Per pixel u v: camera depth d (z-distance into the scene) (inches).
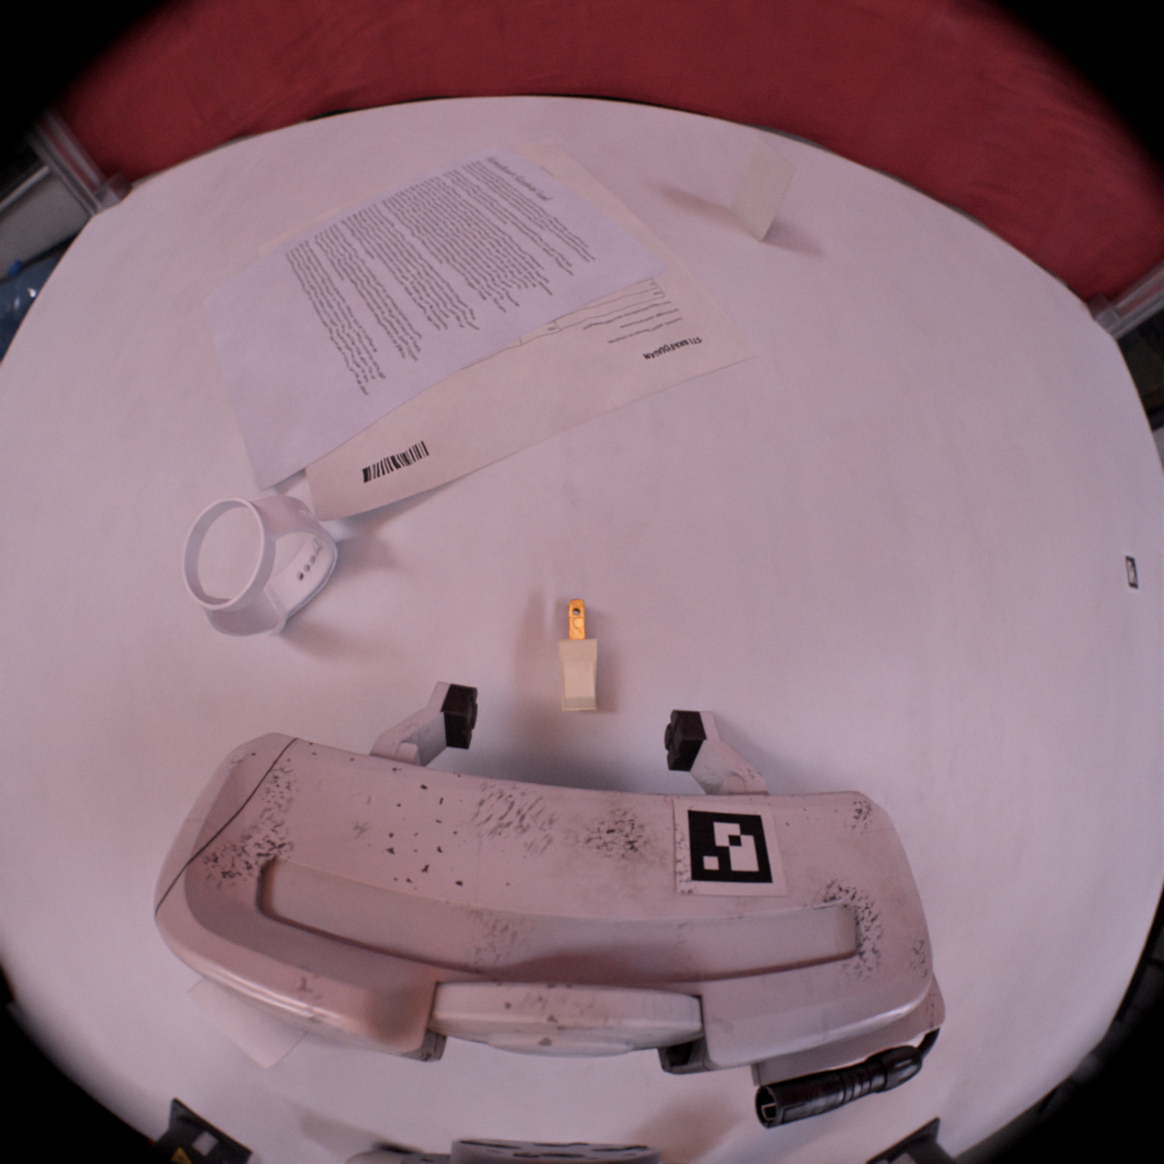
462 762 7.60
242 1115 4.79
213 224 10.01
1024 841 7.61
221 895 2.51
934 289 10.87
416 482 8.33
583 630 7.38
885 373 9.78
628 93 11.84
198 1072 5.01
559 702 7.89
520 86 11.49
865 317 10.15
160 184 10.87
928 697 8.24
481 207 10.07
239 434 8.51
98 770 6.75
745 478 8.88
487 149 10.77
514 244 9.77
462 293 9.38
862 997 2.41
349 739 7.53
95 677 7.19
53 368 8.73
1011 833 7.66
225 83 8.13
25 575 7.40
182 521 8.06
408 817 3.86
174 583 7.80
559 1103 6.04
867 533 8.84
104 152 8.31
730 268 10.08
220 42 5.99
